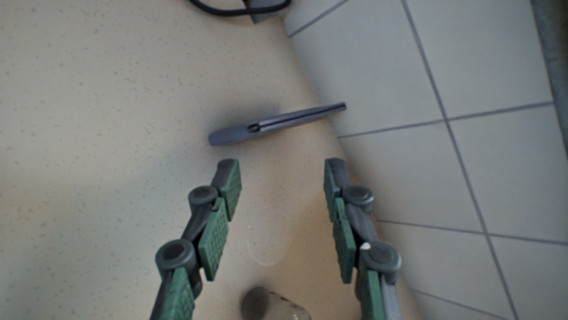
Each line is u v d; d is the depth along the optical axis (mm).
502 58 231
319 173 380
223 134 254
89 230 226
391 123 333
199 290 128
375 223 443
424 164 334
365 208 145
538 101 231
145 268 248
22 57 210
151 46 264
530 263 312
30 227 205
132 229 244
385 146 357
